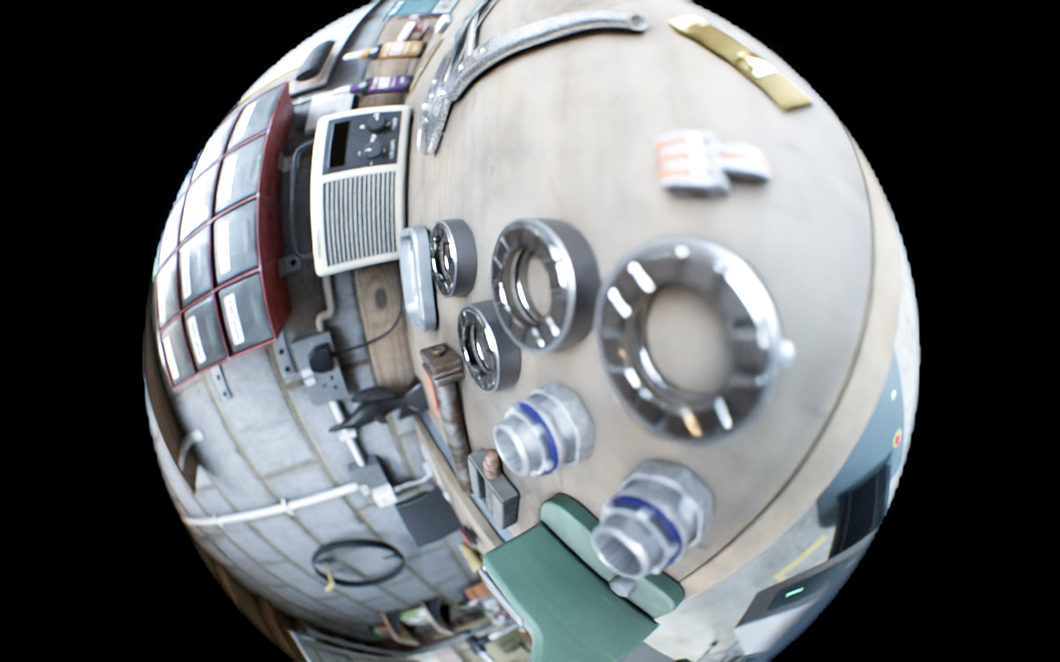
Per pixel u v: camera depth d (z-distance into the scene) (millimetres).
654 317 101
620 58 59
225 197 117
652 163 78
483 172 166
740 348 60
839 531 178
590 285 114
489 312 185
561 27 55
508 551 175
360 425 466
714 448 90
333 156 220
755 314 54
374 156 250
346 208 274
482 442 315
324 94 189
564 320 118
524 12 65
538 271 151
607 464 146
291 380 418
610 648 95
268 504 413
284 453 438
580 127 94
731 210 62
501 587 148
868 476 180
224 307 199
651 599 114
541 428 136
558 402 146
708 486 94
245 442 353
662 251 72
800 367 56
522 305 161
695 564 101
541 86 98
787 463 62
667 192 79
